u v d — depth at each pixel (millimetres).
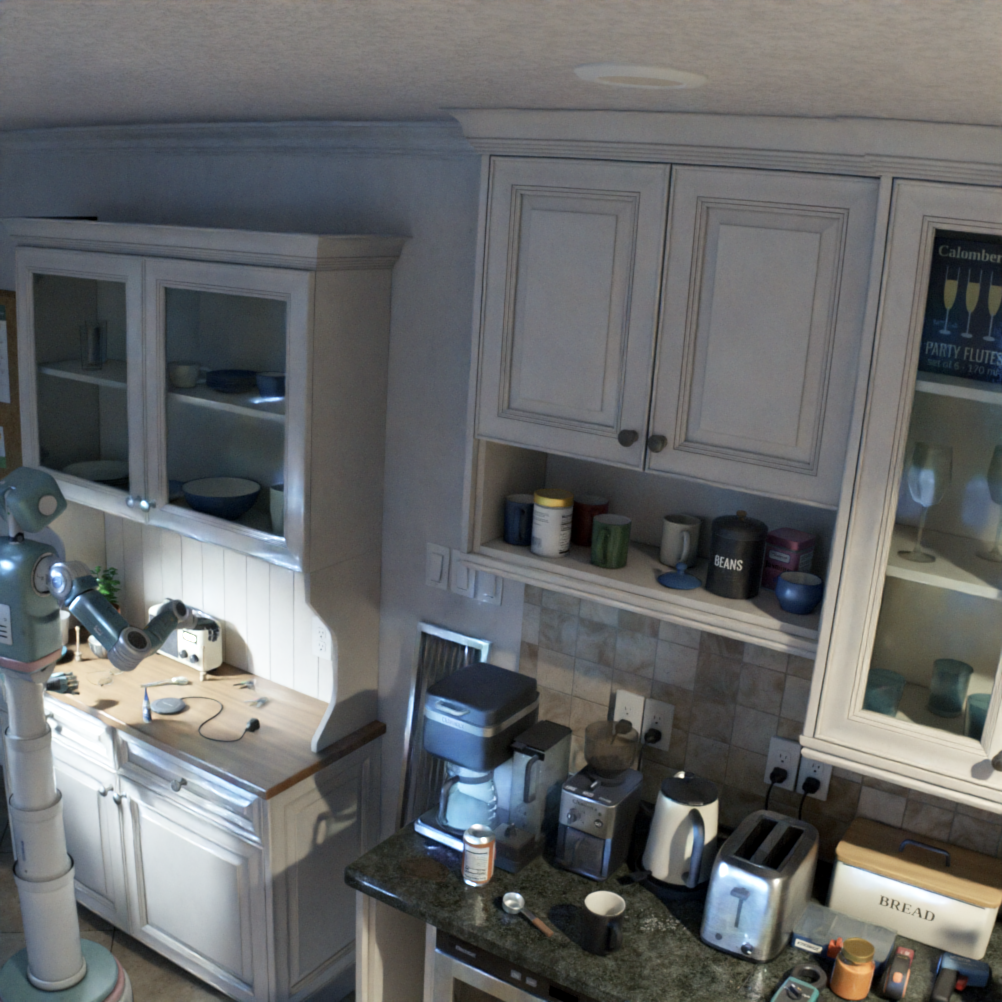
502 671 2380
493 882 2203
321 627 2985
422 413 2692
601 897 2038
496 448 2312
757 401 1918
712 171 1876
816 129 1721
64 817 3167
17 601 2451
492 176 2111
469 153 2458
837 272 1797
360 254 2504
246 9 1021
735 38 1026
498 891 2174
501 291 2155
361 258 2514
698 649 2405
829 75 1212
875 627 1842
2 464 3724
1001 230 1596
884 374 1743
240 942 2814
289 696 3080
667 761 2505
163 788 2852
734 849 2030
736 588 2095
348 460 2659
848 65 1121
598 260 2028
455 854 2293
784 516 2225
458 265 2550
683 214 1923
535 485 2488
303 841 2772
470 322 2564
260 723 2886
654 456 2052
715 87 1436
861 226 1759
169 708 2924
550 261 2083
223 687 3103
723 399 1952
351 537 2729
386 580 2864
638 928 2079
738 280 1891
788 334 1863
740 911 1968
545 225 2072
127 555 3420
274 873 2696
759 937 1961
